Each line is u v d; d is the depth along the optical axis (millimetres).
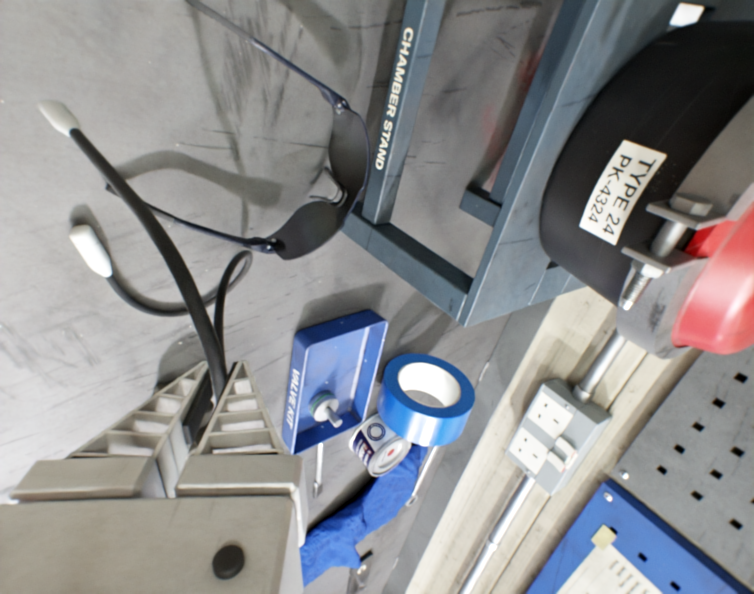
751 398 583
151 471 133
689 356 640
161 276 393
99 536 109
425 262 390
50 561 106
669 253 244
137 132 327
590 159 295
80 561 105
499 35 468
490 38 463
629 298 257
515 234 337
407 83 370
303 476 134
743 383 606
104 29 291
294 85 373
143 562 104
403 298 606
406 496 959
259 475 127
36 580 103
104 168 202
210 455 134
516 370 818
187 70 325
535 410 758
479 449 915
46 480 130
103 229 348
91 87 301
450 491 974
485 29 454
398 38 405
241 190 393
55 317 362
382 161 405
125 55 302
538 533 846
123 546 107
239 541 106
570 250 327
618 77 295
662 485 665
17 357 363
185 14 309
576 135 303
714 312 270
